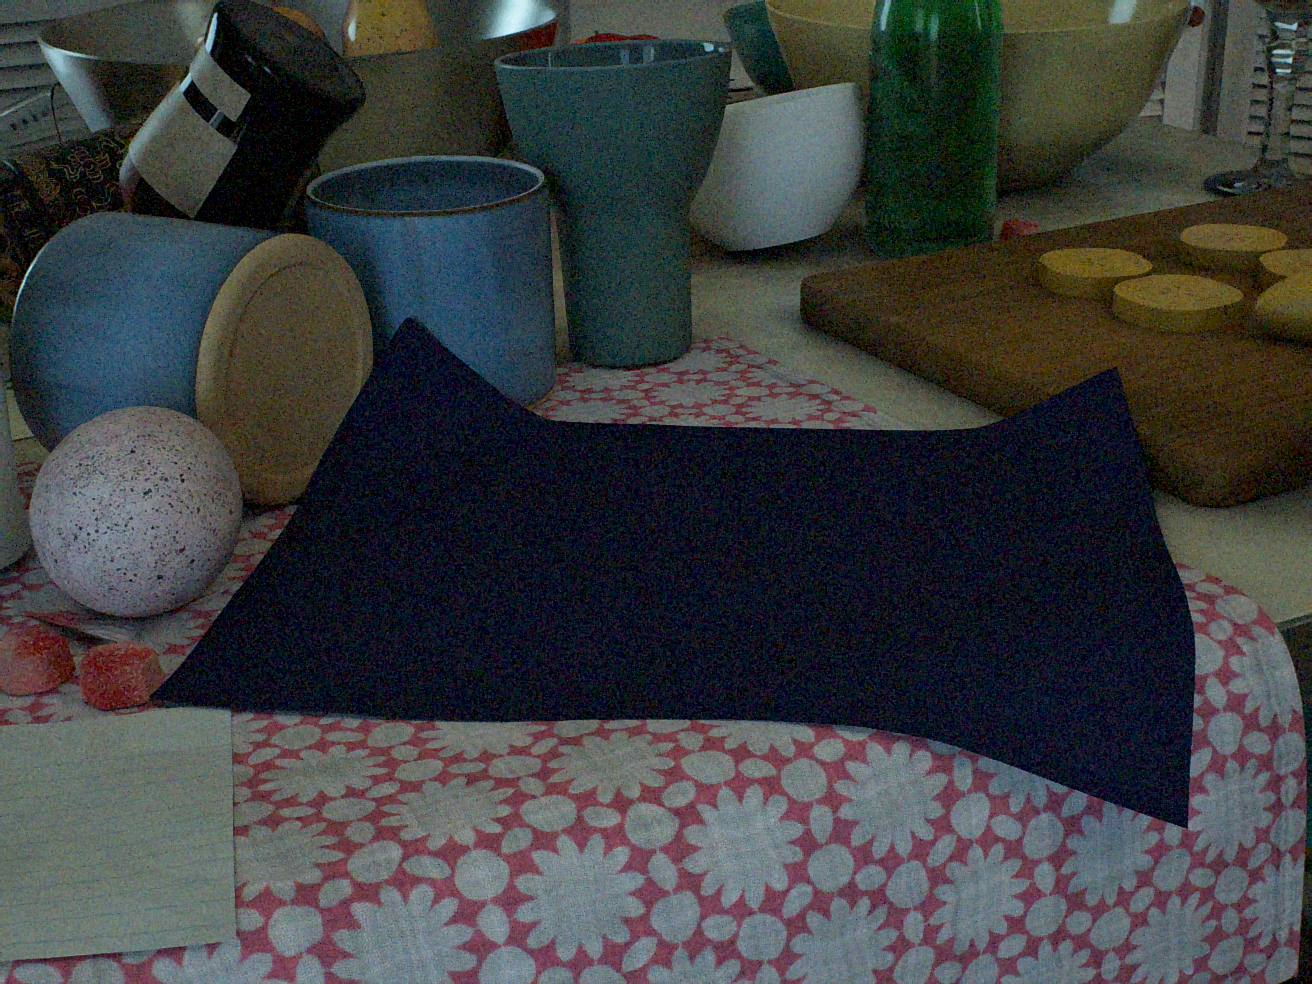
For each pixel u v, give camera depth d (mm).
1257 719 501
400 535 581
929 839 456
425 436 642
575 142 680
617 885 422
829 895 443
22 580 559
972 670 481
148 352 565
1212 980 512
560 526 584
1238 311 707
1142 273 742
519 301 660
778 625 515
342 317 614
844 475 618
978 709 469
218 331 558
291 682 493
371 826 421
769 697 472
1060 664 486
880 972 453
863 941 449
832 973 446
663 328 721
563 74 668
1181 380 649
